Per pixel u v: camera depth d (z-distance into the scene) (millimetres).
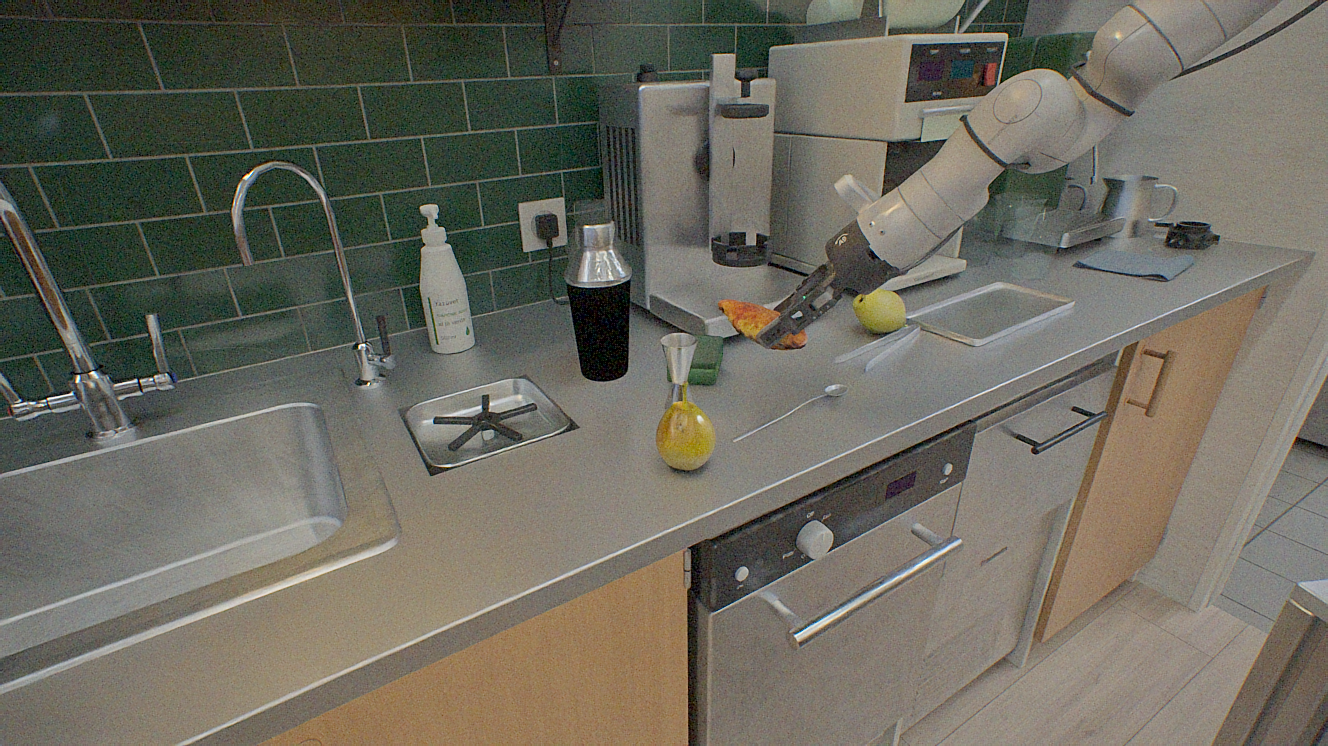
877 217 628
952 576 1098
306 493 848
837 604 733
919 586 935
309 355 957
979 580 1166
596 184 1116
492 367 889
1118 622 1535
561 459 668
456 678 549
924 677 1192
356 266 959
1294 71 1196
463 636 479
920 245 620
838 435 688
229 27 787
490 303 1092
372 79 884
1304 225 1232
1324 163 1191
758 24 1170
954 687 1295
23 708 425
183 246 840
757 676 785
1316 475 2038
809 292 687
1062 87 516
